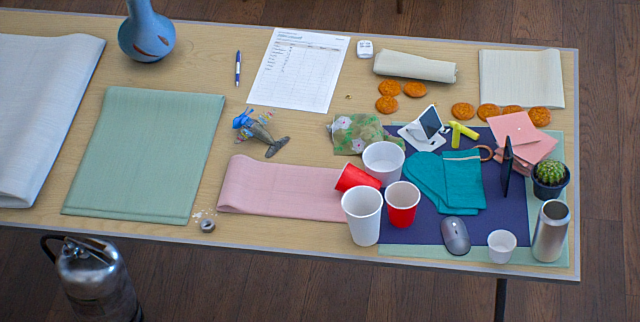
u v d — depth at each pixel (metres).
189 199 2.362
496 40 3.779
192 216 2.336
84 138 2.505
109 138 2.495
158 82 2.626
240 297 3.070
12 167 2.375
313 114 2.536
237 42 2.717
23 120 2.512
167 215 2.333
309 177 2.396
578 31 3.799
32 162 2.400
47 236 2.708
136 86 2.619
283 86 2.602
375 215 2.169
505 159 2.285
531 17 3.857
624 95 3.576
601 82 3.621
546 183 2.306
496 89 2.568
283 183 2.387
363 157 2.344
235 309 3.043
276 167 2.418
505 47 2.675
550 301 3.030
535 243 2.190
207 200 2.366
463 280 3.088
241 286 3.096
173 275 3.130
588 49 3.734
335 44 2.699
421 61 2.577
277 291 3.081
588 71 3.659
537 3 3.908
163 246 3.203
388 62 2.597
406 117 2.520
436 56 2.660
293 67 2.646
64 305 3.069
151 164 2.438
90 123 2.537
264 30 2.745
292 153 2.453
